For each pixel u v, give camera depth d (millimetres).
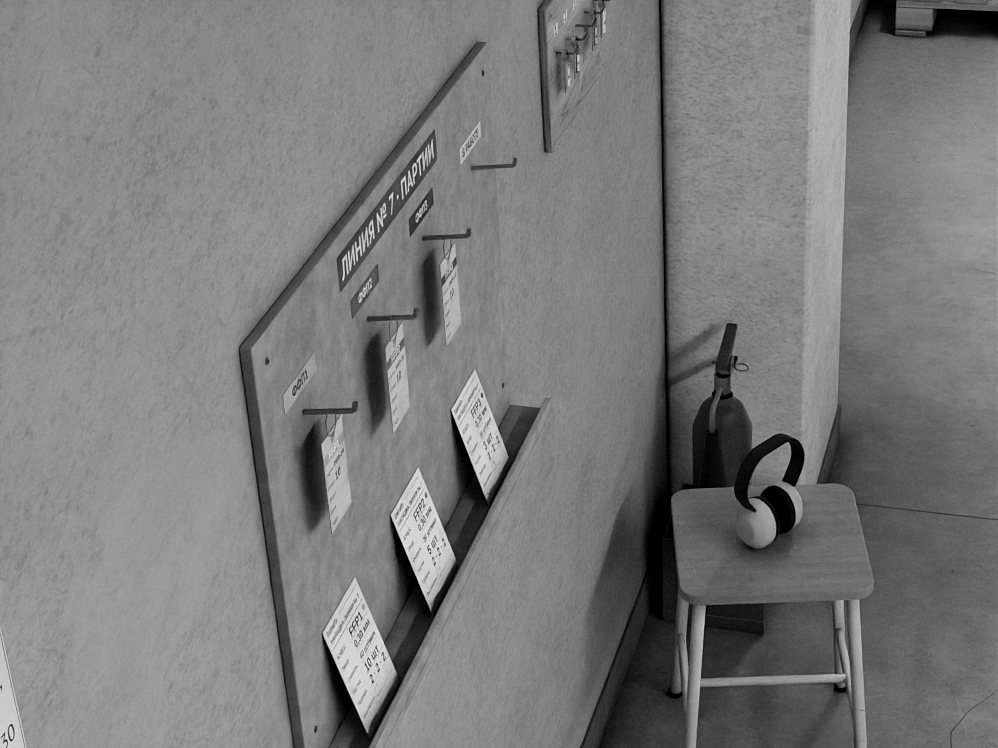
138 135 1703
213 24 1826
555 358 3165
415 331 2429
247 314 1965
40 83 1537
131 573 1770
